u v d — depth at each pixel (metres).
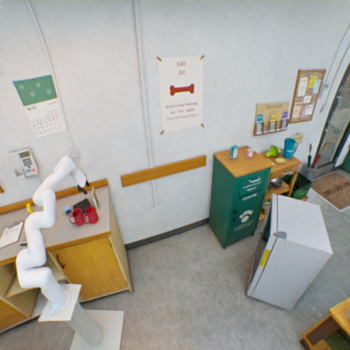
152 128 1.636
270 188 2.238
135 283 1.882
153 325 1.537
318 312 1.485
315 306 1.523
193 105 1.660
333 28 1.746
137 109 1.511
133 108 1.495
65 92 1.242
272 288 1.466
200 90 1.612
